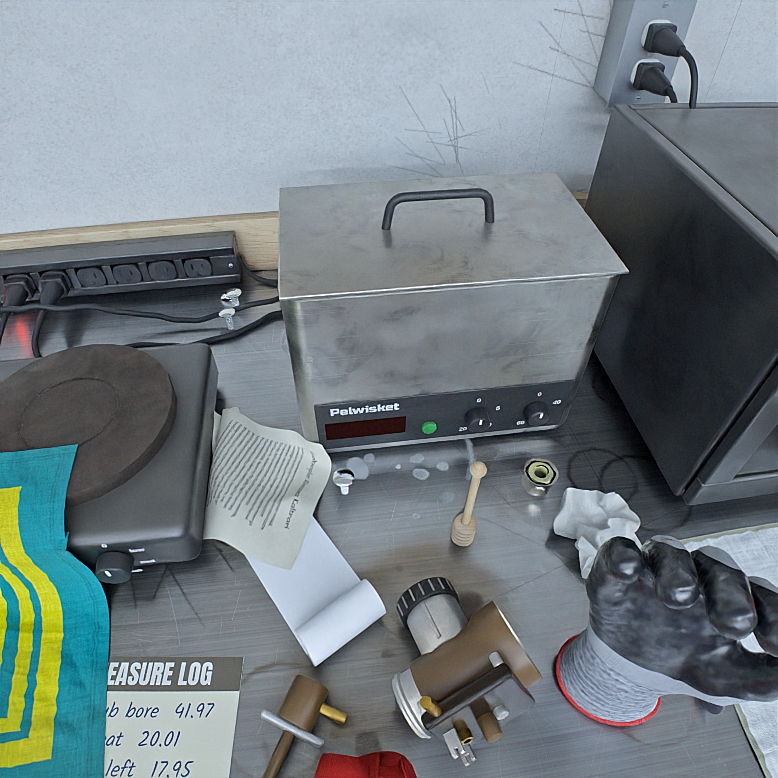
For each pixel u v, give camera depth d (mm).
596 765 369
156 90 597
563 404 526
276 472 534
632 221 522
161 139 636
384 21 577
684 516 500
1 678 393
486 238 448
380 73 615
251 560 460
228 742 378
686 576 236
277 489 518
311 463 541
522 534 490
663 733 381
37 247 686
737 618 219
